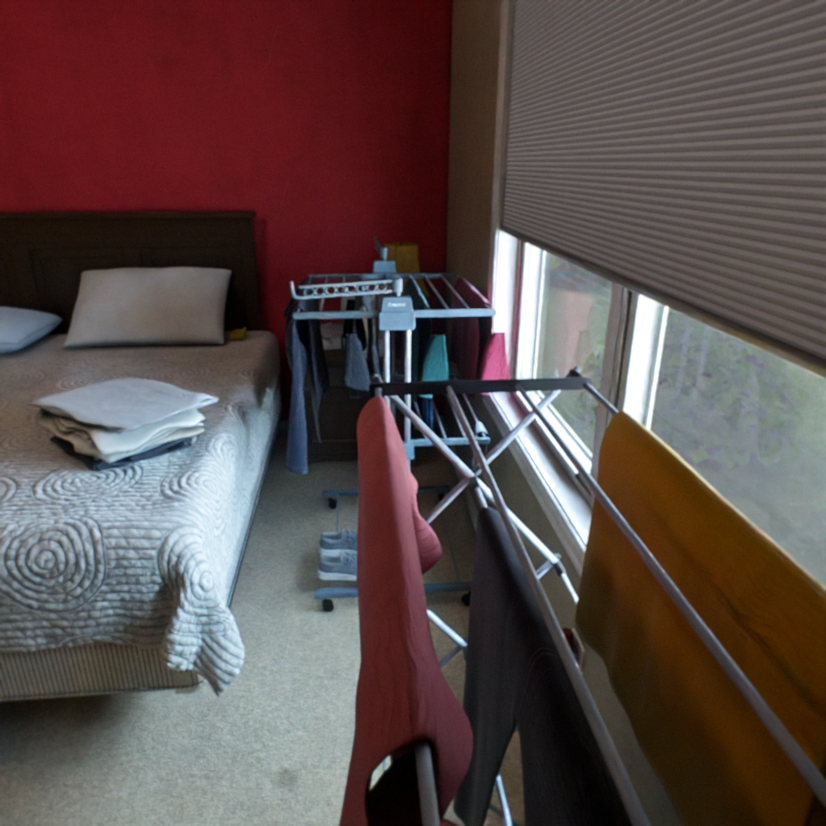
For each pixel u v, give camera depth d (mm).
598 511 911
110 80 2955
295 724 1773
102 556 1457
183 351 2921
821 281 700
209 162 3119
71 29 2869
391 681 428
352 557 2256
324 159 3161
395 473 711
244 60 2974
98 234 3117
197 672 1565
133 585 1485
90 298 2984
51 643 1520
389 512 630
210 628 1523
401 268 3043
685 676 680
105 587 1481
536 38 1723
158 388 1937
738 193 847
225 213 3109
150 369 2645
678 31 983
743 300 837
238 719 1789
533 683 702
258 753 1686
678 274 1005
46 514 1545
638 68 1123
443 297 3468
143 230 3128
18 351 2912
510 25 1937
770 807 533
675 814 1040
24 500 1616
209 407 2227
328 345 3181
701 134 926
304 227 3270
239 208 3209
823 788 359
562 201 1542
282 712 1812
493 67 2174
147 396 1885
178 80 2980
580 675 438
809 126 708
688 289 973
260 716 1798
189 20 2897
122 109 3003
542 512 1747
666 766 730
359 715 434
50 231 3092
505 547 904
